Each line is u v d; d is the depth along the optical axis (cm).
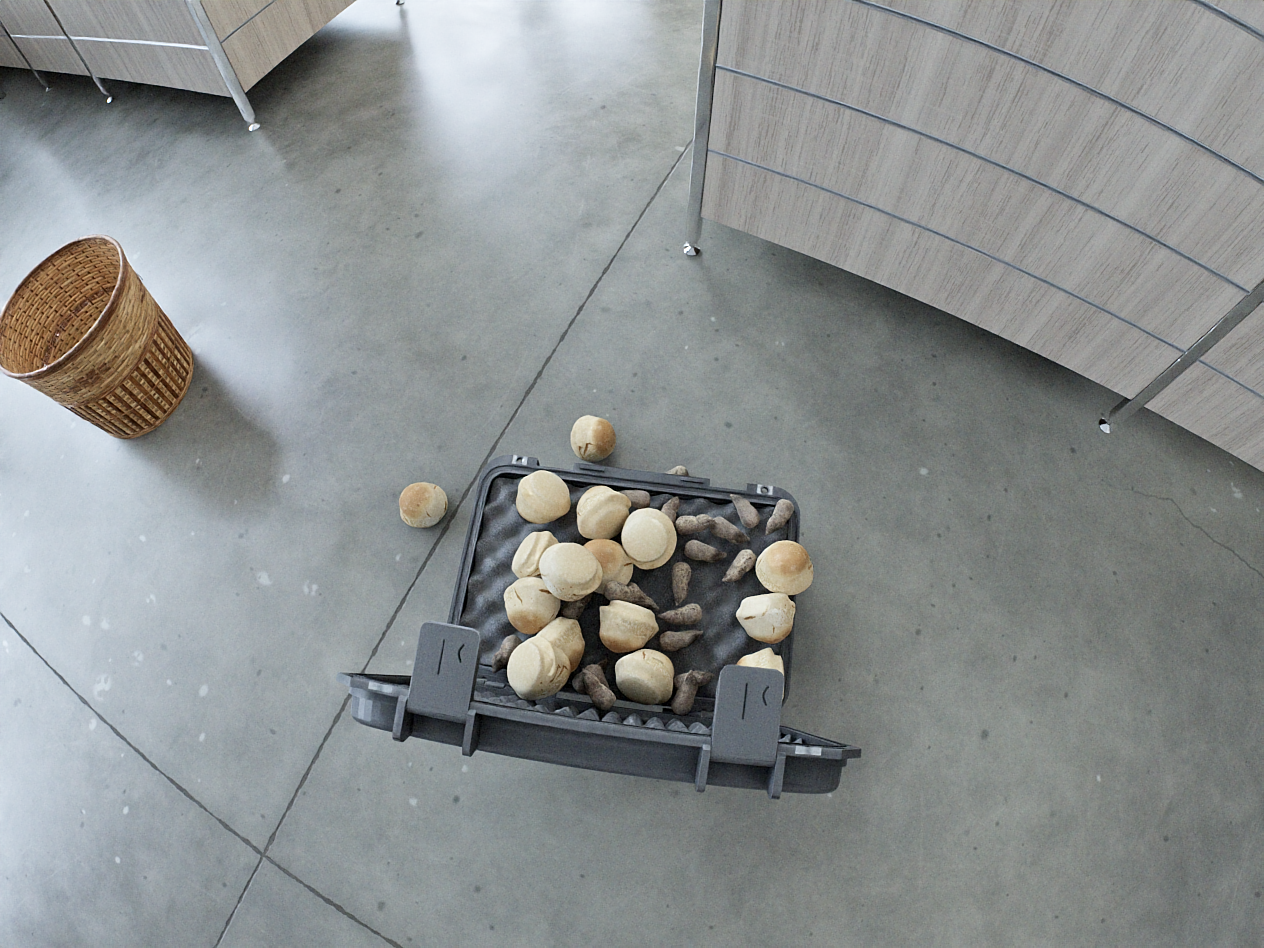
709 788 85.1
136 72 143.9
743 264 121.7
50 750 86.5
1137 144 62.8
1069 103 64.0
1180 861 74.1
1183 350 82.0
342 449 108.2
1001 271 90.8
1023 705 87.0
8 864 77.7
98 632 95.2
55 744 87.0
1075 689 87.2
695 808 84.0
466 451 107.2
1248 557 93.6
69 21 132.7
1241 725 81.6
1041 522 98.8
